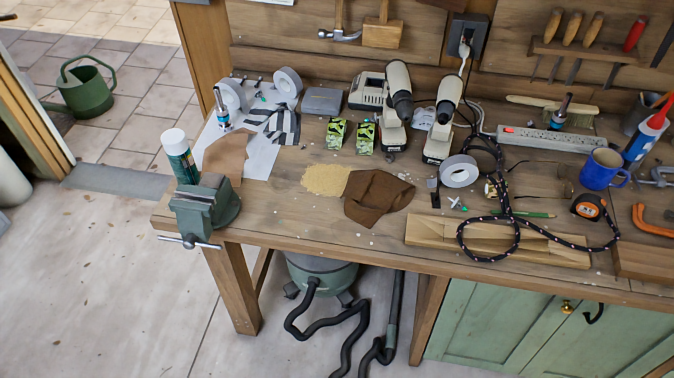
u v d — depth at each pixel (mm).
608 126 1477
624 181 1261
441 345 1691
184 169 1234
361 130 1393
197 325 2004
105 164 2598
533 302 1364
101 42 3365
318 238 1207
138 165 2597
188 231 1138
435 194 1299
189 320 2019
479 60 1495
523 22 1362
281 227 1229
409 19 1421
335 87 1601
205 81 1780
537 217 1250
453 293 1395
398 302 2037
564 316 1376
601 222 1239
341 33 1420
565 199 1289
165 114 2868
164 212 1260
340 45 1536
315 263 1781
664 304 1094
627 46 1312
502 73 1502
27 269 2178
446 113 1167
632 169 1323
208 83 1785
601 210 1201
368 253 1178
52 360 1908
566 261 1141
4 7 3677
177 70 3153
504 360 1707
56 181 2523
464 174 1301
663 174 1348
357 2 1411
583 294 1125
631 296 1103
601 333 1427
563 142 1383
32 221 2354
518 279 1132
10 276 2154
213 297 2088
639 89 1467
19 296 2090
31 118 2239
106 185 2499
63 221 2354
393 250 1184
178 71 3146
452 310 1476
